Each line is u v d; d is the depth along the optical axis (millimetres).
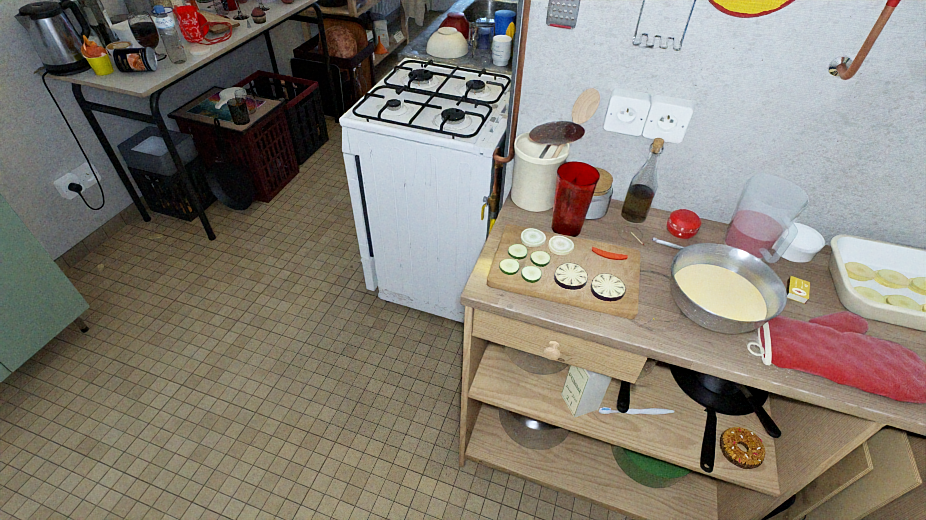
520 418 1444
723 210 1156
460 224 1605
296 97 2590
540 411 1227
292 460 1587
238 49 2812
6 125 1825
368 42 3111
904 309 903
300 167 2776
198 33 2077
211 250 2278
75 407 1704
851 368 842
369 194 1654
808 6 850
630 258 1042
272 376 1807
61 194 2069
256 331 1953
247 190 2446
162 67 1918
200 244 2305
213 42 2091
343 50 3029
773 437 1091
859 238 1043
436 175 1500
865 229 1073
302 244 2319
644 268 1046
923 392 816
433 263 1779
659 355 900
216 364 1839
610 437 1182
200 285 2122
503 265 1010
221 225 2405
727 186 1113
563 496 1523
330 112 3181
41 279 1673
